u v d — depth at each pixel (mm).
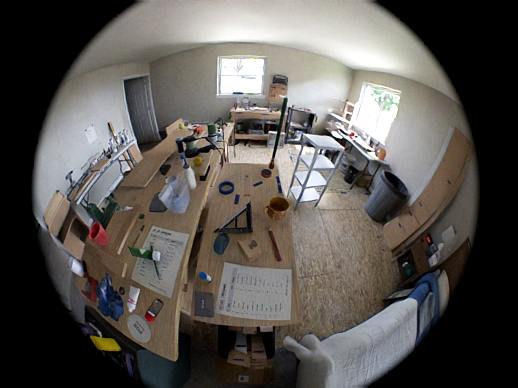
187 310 451
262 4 417
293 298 411
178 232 520
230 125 1543
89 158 1014
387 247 1272
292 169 2455
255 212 711
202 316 320
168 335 210
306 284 1082
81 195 669
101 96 872
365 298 860
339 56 1503
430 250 506
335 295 962
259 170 982
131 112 2430
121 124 1694
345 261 1232
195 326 713
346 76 2106
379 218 1583
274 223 668
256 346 528
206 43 1583
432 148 667
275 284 454
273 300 406
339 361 182
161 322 240
